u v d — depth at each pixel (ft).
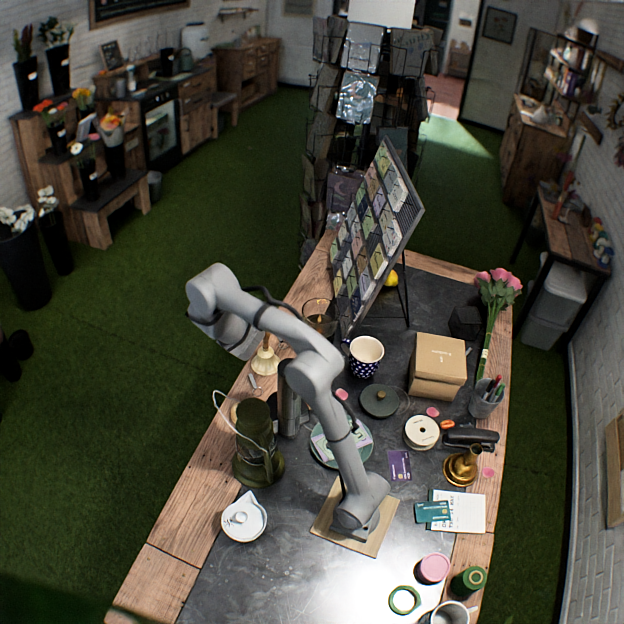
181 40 12.977
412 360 3.964
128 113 10.375
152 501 5.710
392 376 4.009
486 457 3.450
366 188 4.423
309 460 3.339
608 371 6.231
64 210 9.154
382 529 2.933
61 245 8.335
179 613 2.345
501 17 14.621
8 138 7.907
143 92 10.095
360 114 4.642
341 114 4.655
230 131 15.291
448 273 5.190
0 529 4.737
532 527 5.813
